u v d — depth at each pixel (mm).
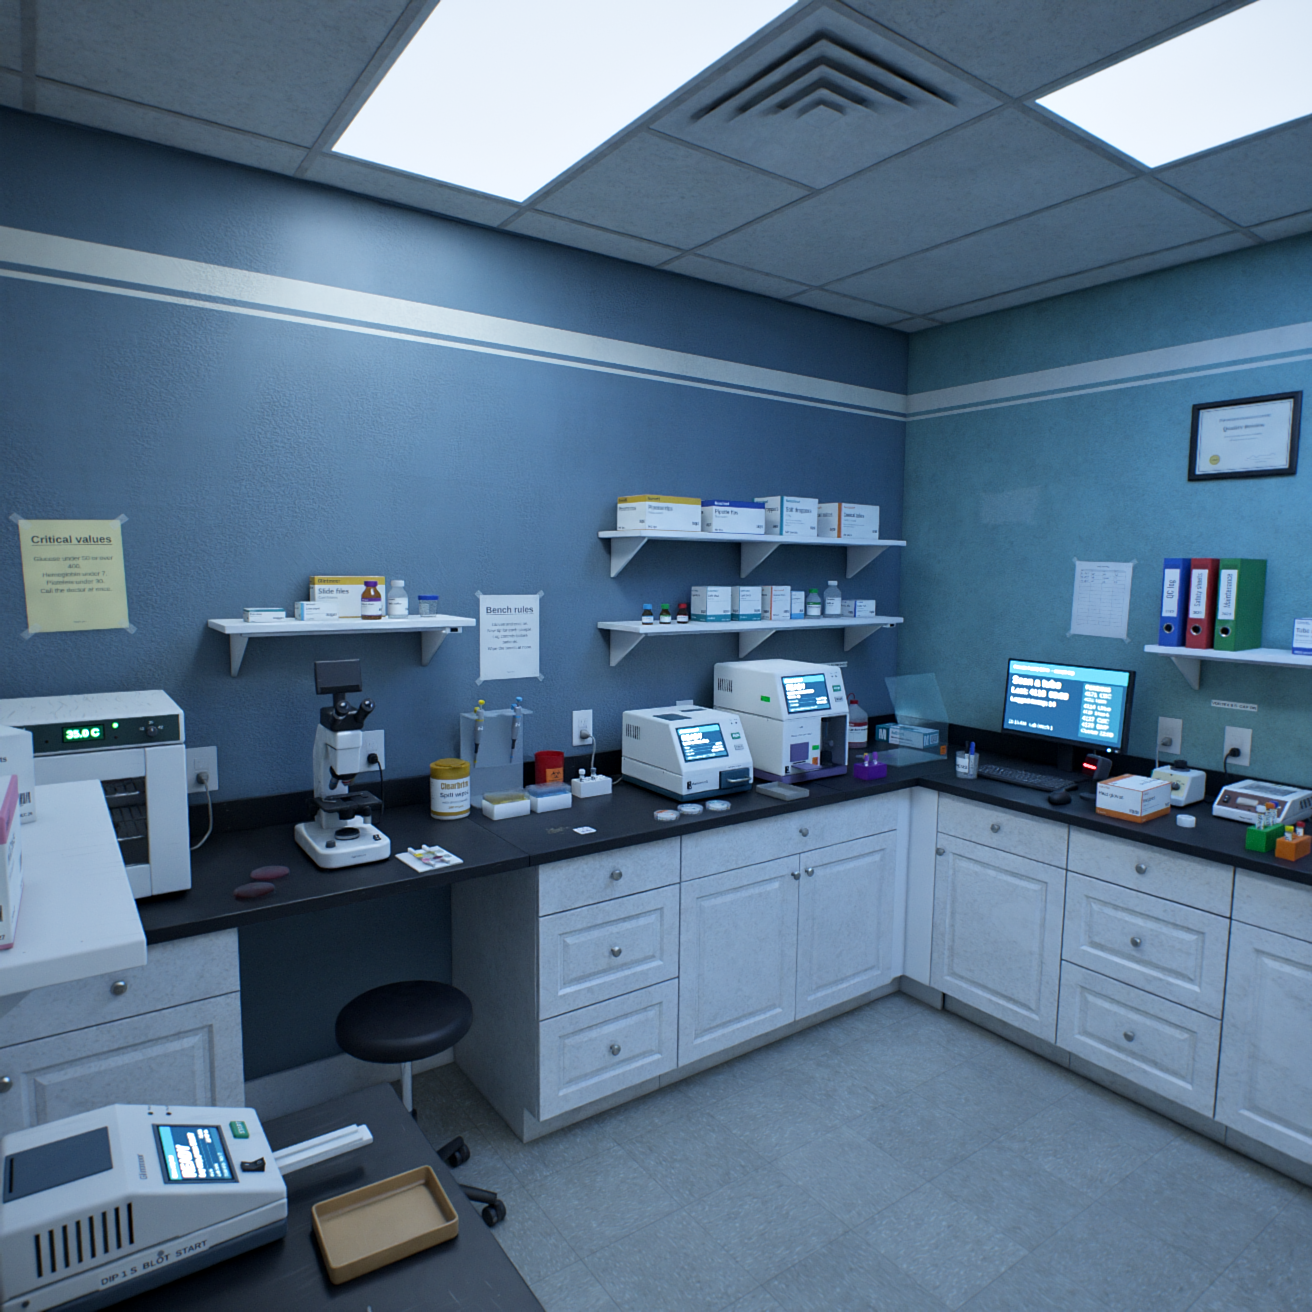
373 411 2612
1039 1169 2429
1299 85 1883
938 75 1875
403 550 2700
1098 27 1698
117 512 2256
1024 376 3510
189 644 2379
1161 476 3100
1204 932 2470
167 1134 991
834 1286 2023
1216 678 2984
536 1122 2535
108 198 2186
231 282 2363
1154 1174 2411
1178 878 2521
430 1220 1008
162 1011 1853
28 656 2172
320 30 1743
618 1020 2567
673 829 2581
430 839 2425
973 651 3762
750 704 3163
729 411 3395
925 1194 2328
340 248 2518
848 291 3361
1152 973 2594
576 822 2605
